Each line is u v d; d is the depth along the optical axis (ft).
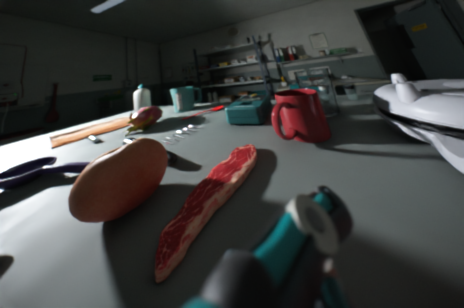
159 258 0.273
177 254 0.277
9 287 0.274
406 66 7.857
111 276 0.271
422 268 0.231
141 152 0.441
